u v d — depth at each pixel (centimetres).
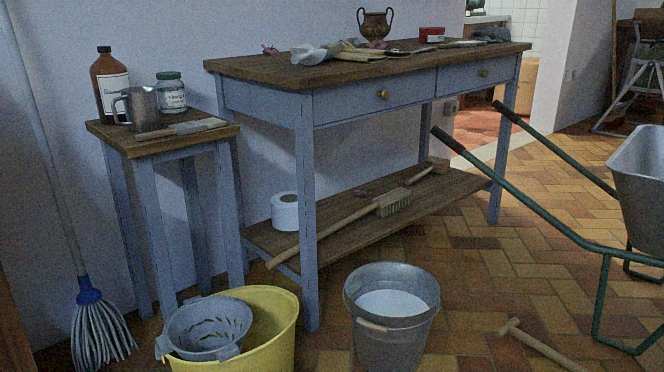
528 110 413.6
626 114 421.1
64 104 133.4
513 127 386.6
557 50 349.8
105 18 134.1
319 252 160.7
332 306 167.9
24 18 121.7
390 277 148.6
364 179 231.9
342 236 171.1
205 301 125.6
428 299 140.9
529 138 356.9
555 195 256.5
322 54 136.7
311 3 180.1
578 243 143.9
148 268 166.2
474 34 199.7
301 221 139.6
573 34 342.9
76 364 137.1
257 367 114.1
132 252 151.4
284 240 168.9
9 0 118.6
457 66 167.0
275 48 167.3
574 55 354.8
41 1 123.0
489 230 219.8
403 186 214.9
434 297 136.7
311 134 129.1
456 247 205.4
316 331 155.3
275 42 174.3
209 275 174.7
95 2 131.3
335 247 163.7
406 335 126.5
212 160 170.8
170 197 163.9
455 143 158.9
